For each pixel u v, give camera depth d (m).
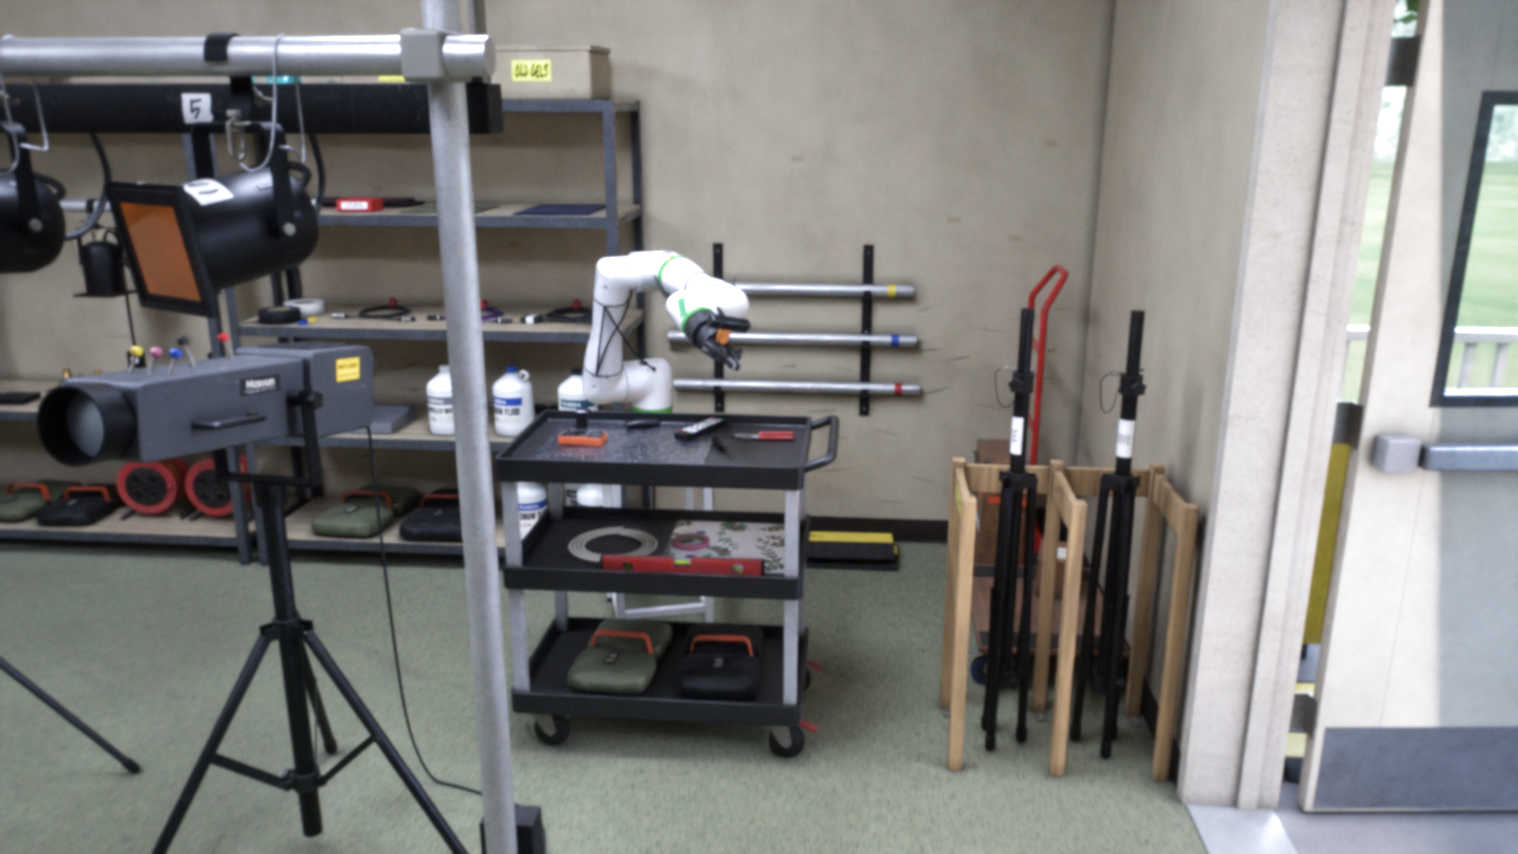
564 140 4.487
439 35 1.412
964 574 3.001
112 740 3.320
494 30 4.396
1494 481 2.716
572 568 3.149
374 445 4.377
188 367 2.319
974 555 4.499
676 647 3.516
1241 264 2.651
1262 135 2.534
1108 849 2.835
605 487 4.105
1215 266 2.884
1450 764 2.930
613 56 4.380
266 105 1.620
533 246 4.617
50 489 4.896
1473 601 2.803
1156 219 3.476
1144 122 3.658
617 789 3.083
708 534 3.394
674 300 3.180
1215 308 2.875
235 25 4.485
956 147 4.353
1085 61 4.224
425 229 4.640
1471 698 2.878
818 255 4.517
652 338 4.676
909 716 3.448
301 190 1.532
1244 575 2.821
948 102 4.310
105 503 4.763
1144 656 3.381
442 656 3.821
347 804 3.017
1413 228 2.547
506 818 1.803
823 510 4.814
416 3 4.395
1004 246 4.439
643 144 4.462
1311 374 2.654
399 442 4.363
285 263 1.536
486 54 1.426
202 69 1.461
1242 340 2.663
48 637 3.958
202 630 4.010
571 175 4.522
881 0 4.233
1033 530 3.116
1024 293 4.482
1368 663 2.848
